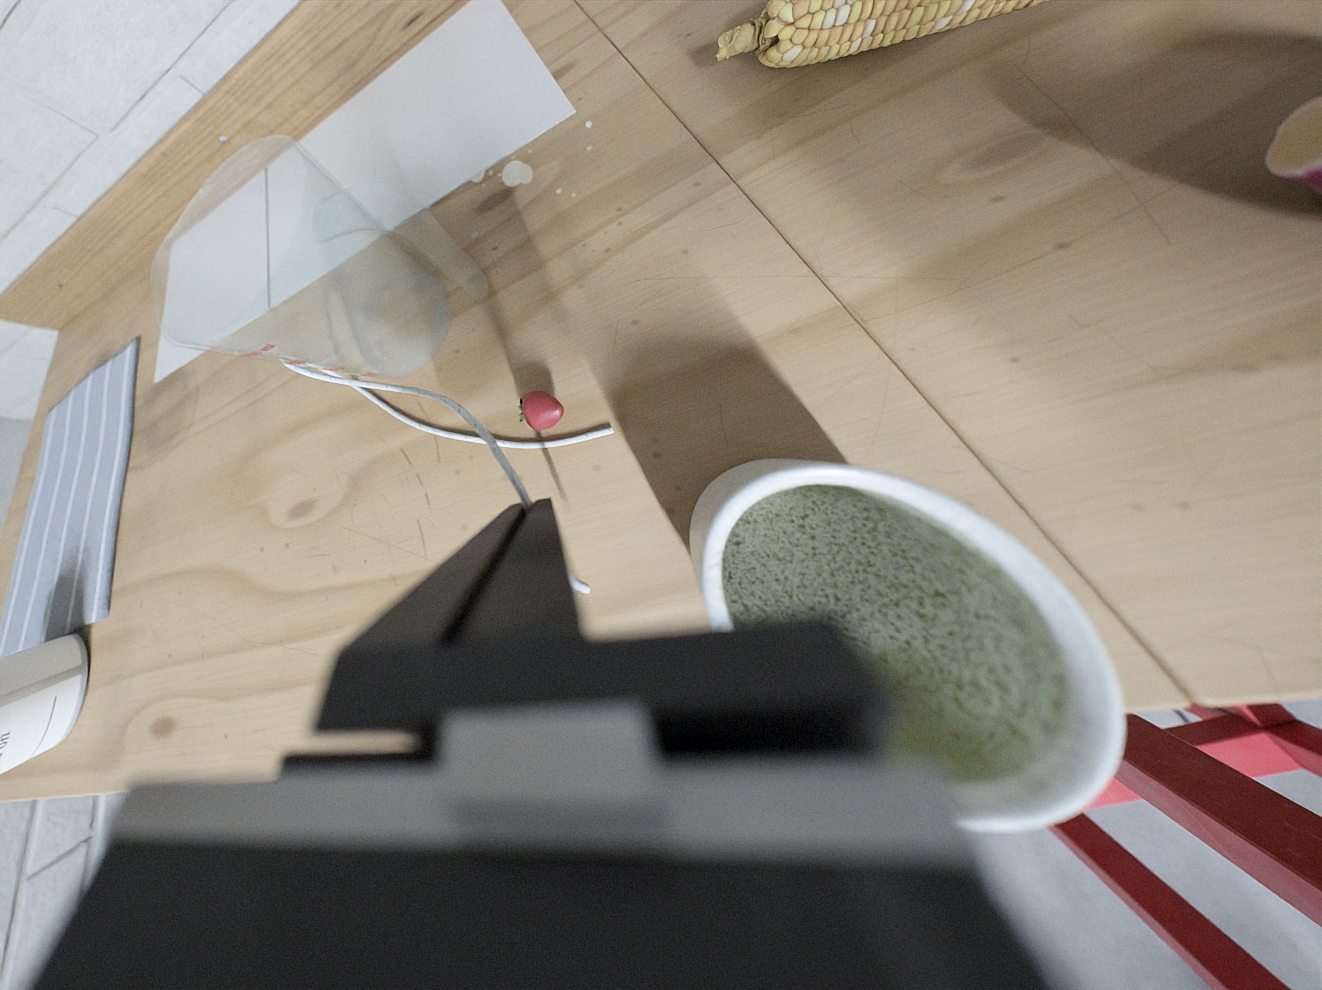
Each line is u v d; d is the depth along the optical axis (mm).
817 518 156
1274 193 133
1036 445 140
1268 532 115
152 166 474
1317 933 465
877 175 188
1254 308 128
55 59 377
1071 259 150
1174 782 236
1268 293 127
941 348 159
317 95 456
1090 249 149
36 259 553
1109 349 139
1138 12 163
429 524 239
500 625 55
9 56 366
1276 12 146
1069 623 87
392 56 441
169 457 395
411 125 377
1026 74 174
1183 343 132
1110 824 543
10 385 803
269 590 281
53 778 324
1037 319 149
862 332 172
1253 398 123
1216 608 115
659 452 194
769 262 198
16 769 351
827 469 112
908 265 172
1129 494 128
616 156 260
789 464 128
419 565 234
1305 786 493
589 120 281
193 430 390
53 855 713
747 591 158
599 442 209
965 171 173
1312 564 110
